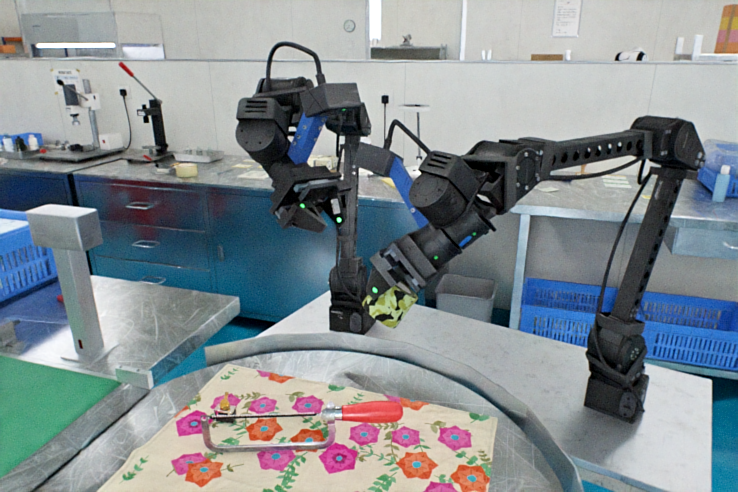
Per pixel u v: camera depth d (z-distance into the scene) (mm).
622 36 4687
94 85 3318
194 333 1202
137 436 891
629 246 2672
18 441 866
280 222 743
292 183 715
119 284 1447
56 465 824
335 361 1104
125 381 1019
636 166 2539
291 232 2439
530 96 2577
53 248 1027
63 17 5531
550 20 4813
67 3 6267
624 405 1033
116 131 3385
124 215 2705
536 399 1112
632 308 996
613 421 1046
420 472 813
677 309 2366
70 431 894
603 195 2196
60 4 6300
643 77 2407
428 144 2807
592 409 1081
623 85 2441
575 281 2815
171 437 888
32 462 827
